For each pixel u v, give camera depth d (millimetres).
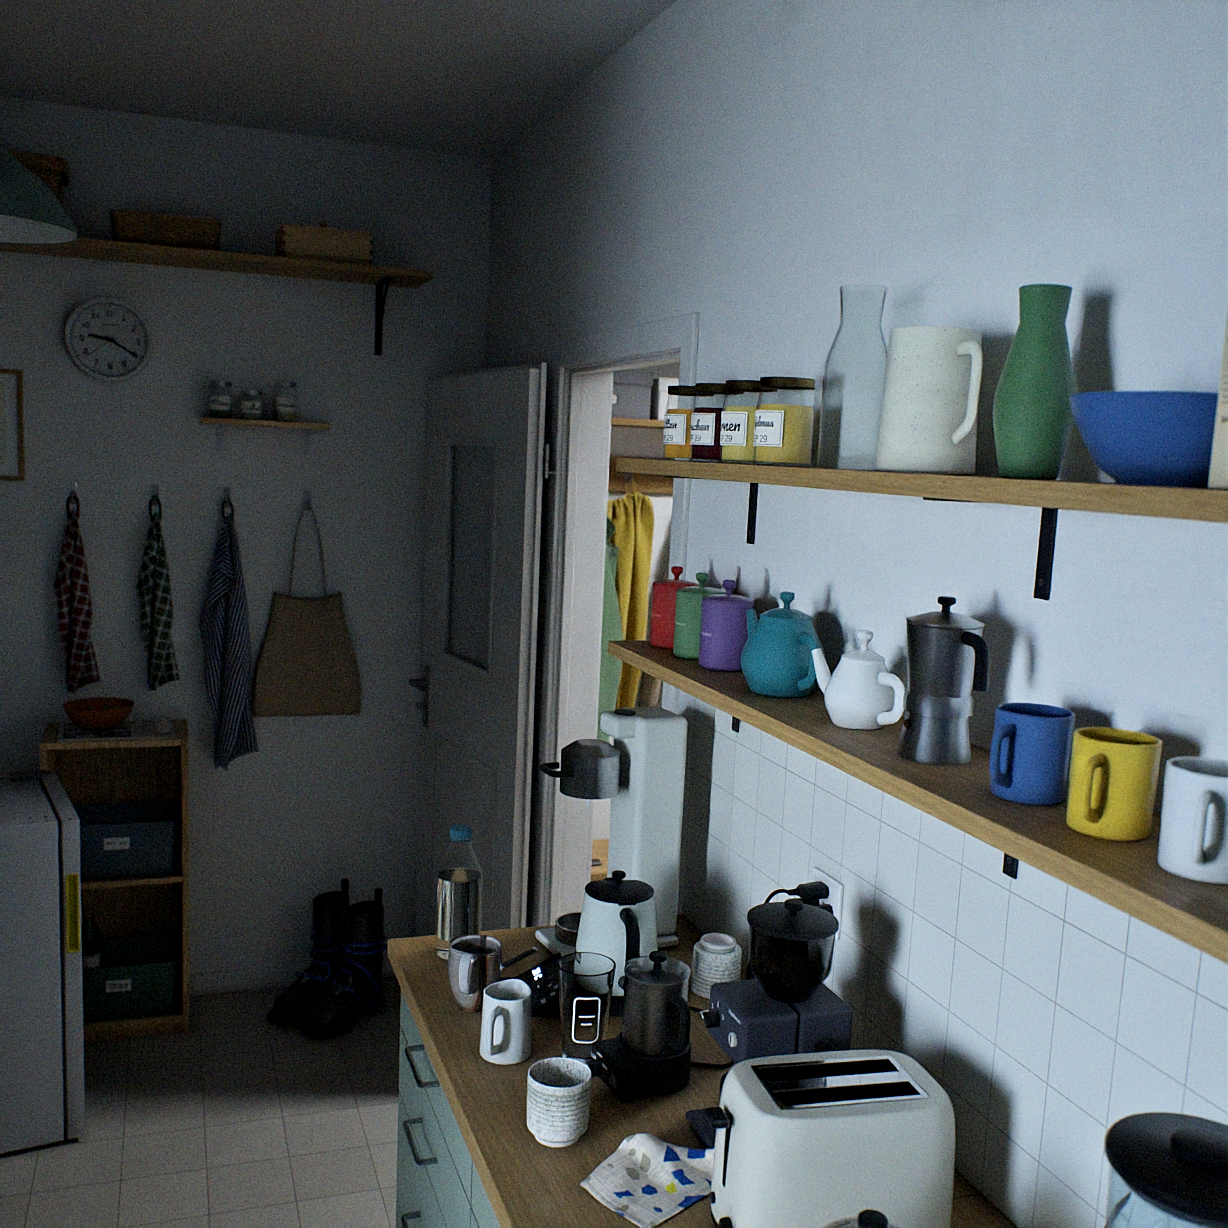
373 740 4172
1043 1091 1478
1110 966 1371
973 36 1607
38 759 3834
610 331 2938
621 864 2328
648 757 2256
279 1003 3917
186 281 3764
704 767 2415
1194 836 1061
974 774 1449
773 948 1675
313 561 4016
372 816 4211
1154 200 1314
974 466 1515
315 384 3934
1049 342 1306
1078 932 1419
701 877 2432
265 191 3798
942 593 1679
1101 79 1387
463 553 3798
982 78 1590
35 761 3832
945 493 1328
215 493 3885
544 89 3213
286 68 3136
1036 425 1309
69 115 3593
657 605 2279
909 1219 1427
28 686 3792
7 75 3316
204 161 3729
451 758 3893
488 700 3603
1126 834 1204
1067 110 1440
